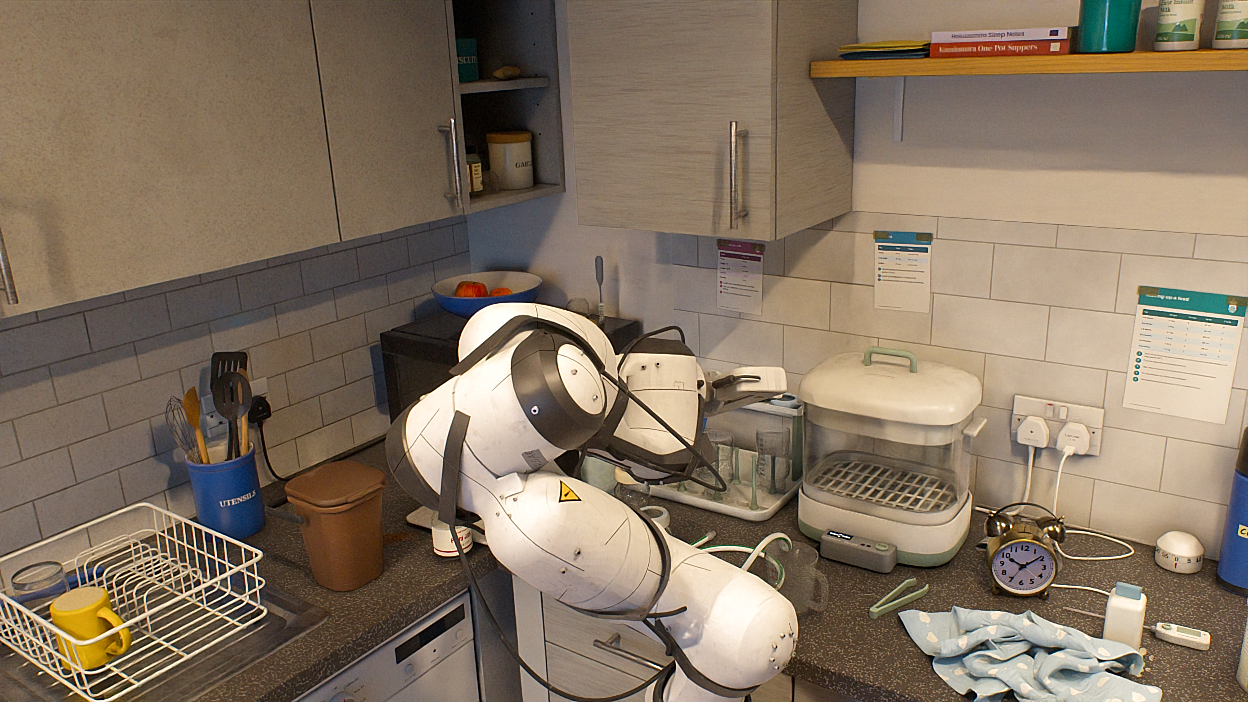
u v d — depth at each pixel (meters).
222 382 1.731
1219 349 1.525
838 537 1.656
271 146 1.579
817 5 1.582
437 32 1.831
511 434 0.833
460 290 2.163
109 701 1.342
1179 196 1.509
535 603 1.773
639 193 1.695
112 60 1.356
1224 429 1.553
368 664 1.591
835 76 1.568
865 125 1.767
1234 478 1.491
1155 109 1.496
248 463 1.806
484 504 0.875
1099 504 1.700
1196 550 1.567
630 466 1.174
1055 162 1.599
